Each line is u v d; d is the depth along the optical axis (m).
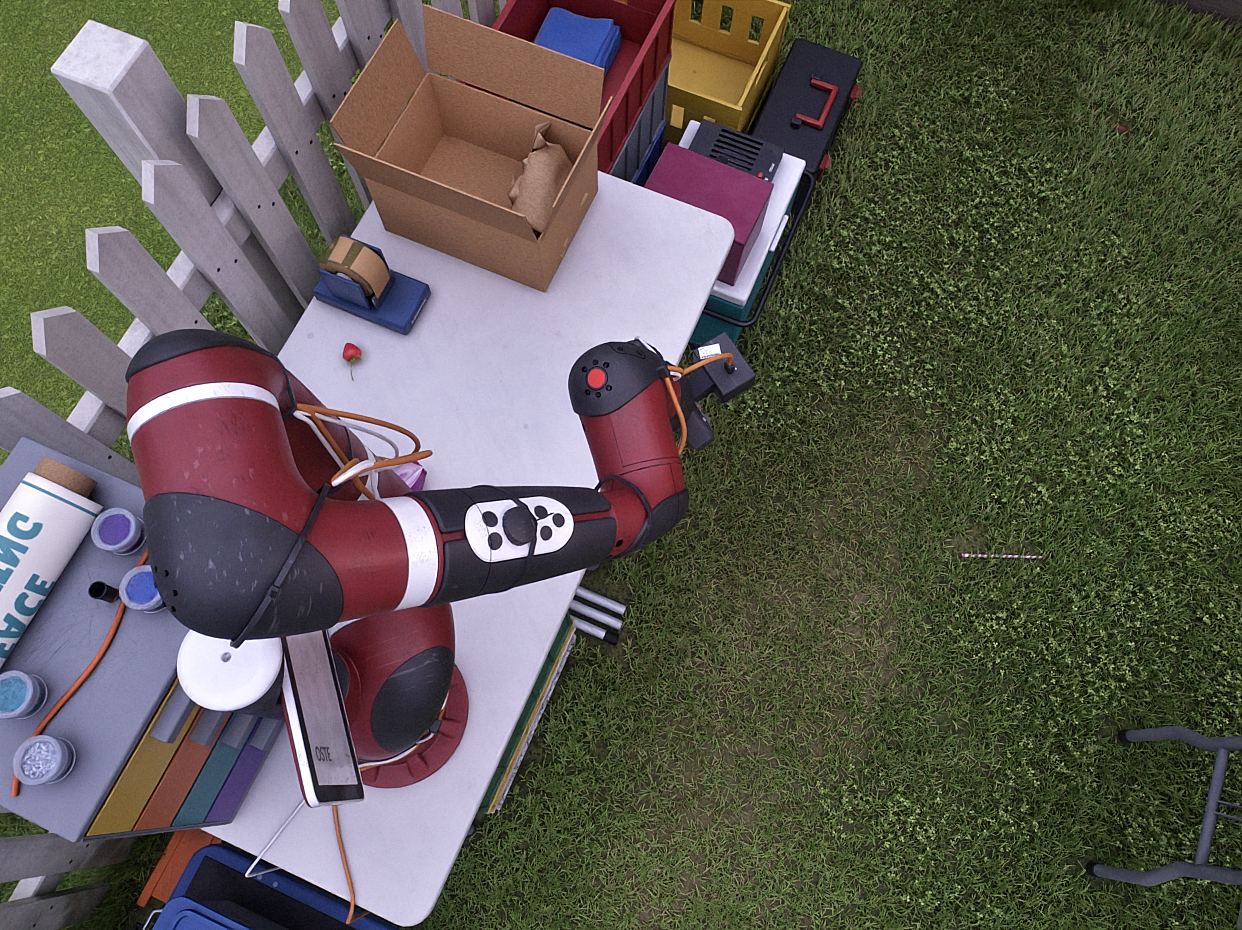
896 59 2.586
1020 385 2.268
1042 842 1.934
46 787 0.891
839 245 2.394
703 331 2.196
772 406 2.234
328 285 1.449
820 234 2.404
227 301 1.448
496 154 1.606
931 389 2.237
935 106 2.542
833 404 2.249
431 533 0.695
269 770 1.276
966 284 2.363
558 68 1.382
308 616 0.633
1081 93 2.558
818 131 2.274
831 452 2.195
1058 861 1.913
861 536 2.116
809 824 1.929
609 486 0.890
